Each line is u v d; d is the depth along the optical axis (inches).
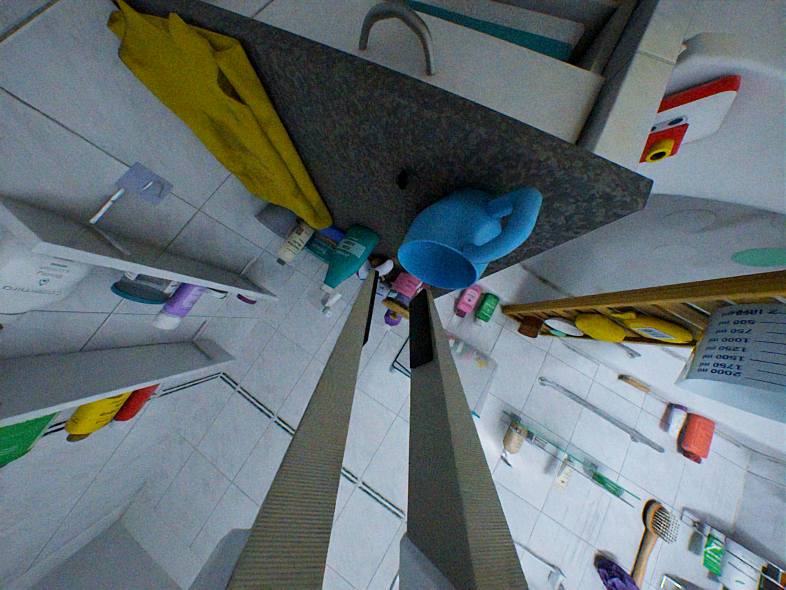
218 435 30.19
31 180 8.83
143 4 7.28
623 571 23.00
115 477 23.20
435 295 21.77
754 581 21.61
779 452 23.37
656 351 27.71
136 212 12.82
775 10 6.80
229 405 31.13
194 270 15.47
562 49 9.18
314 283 35.15
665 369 27.26
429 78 6.88
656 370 27.37
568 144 4.83
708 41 6.15
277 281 32.74
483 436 29.03
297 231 25.40
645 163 8.95
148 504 28.31
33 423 11.20
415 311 2.83
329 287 15.08
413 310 2.92
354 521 27.17
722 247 20.06
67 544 22.09
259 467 29.05
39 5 7.01
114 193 11.33
